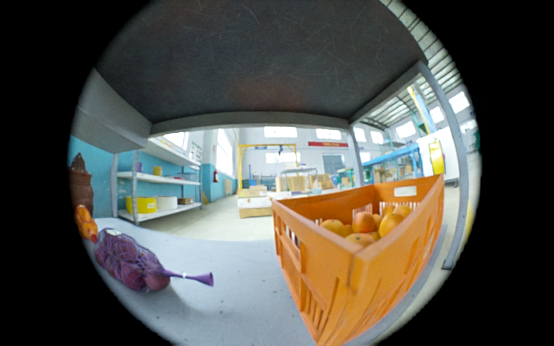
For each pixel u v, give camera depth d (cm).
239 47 22.0
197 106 43.6
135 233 26.0
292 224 15.1
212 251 33.5
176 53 16.8
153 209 81.3
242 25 15.3
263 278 21.4
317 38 19.5
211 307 9.6
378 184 41.4
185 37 13.4
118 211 44.7
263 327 6.8
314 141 1285.8
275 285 18.6
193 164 204.7
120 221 27.6
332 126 60.3
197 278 12.9
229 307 10.8
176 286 11.7
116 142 24.2
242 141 1156.7
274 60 28.0
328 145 1308.1
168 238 35.2
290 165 341.9
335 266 5.5
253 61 27.7
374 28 9.9
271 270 24.9
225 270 23.6
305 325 6.6
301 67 30.8
